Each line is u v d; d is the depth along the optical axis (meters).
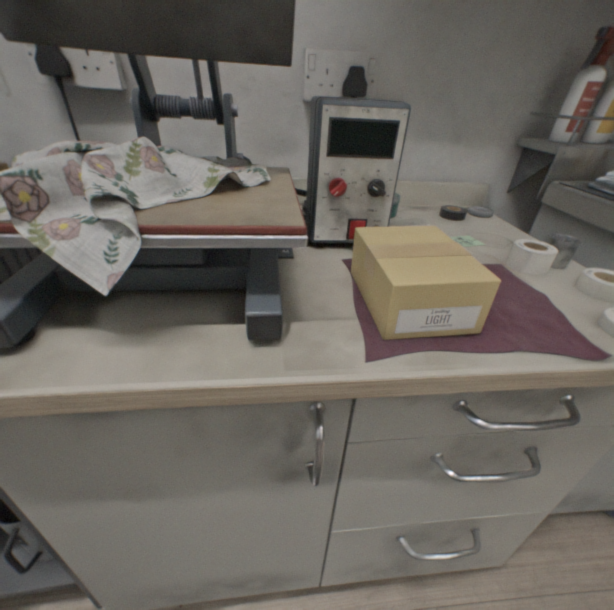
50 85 0.669
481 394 0.454
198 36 0.435
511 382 0.380
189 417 0.414
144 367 0.346
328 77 0.681
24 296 0.359
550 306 0.488
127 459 0.446
